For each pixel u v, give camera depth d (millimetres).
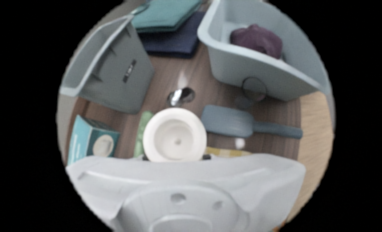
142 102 250
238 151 216
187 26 267
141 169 73
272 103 236
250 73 175
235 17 285
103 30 127
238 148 219
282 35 250
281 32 249
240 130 208
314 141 349
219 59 165
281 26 232
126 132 241
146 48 260
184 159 122
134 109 223
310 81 107
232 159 100
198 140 127
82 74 135
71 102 239
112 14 239
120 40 117
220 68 192
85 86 90
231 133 207
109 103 150
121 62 142
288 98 207
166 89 258
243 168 78
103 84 120
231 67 176
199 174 73
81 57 117
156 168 78
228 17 292
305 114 384
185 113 136
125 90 176
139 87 220
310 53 141
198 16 284
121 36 115
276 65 115
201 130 129
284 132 178
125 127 244
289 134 177
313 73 144
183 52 252
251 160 93
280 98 225
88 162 62
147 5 214
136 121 245
